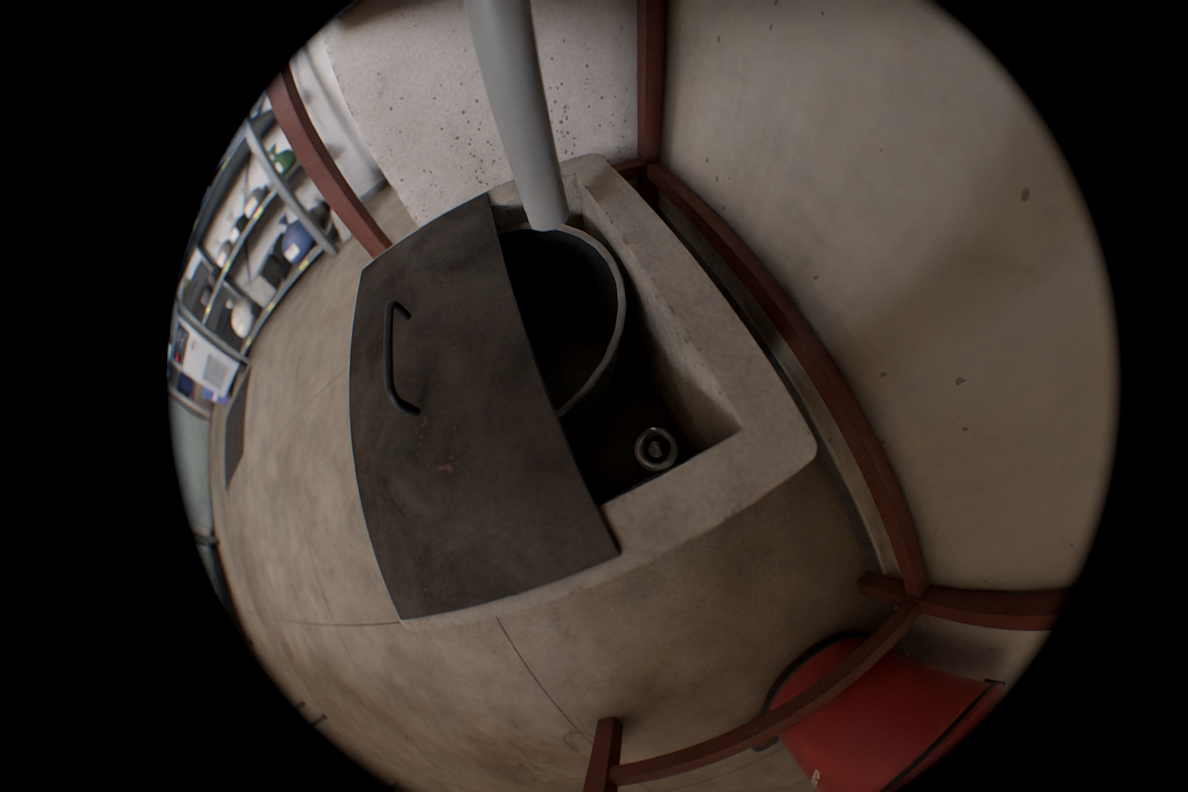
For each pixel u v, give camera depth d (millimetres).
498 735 215
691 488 171
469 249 236
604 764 146
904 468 251
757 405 189
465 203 267
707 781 172
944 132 71
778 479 172
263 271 383
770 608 343
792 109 184
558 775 175
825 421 381
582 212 340
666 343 265
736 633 330
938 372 180
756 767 181
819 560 367
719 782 166
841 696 163
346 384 462
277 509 312
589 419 320
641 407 420
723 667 306
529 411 182
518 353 197
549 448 174
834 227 232
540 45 195
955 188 93
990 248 88
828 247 254
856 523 366
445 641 297
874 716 93
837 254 247
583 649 320
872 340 251
